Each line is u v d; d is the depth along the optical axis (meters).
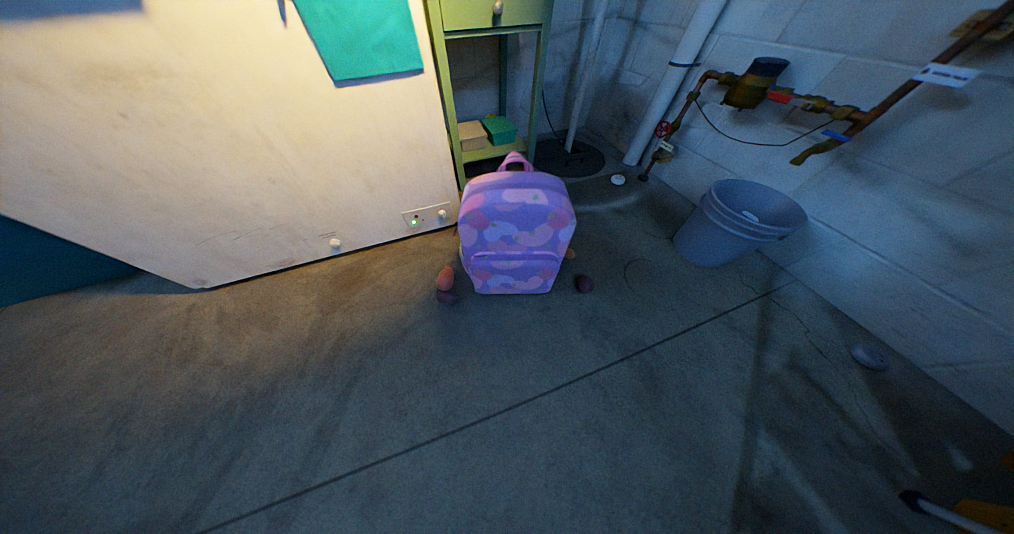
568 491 0.488
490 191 0.514
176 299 0.821
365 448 0.543
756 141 0.807
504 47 1.088
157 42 0.377
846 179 0.644
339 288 0.835
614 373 0.634
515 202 0.493
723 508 0.462
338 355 0.684
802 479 0.484
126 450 0.544
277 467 0.522
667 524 0.452
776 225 0.724
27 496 0.493
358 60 0.479
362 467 0.521
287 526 0.462
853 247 0.666
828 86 0.628
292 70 0.462
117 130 0.440
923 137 0.521
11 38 0.327
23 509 0.479
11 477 0.513
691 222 0.822
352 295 0.815
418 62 0.517
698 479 0.492
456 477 0.508
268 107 0.494
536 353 0.676
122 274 0.890
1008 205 0.455
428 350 0.689
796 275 0.804
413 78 0.543
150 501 0.487
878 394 0.577
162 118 0.449
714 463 0.507
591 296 0.789
